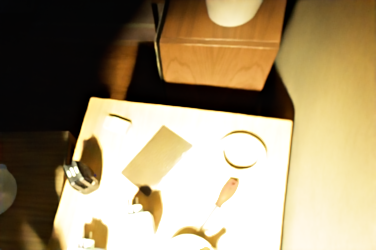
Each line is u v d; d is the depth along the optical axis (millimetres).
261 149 709
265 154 703
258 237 670
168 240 725
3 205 974
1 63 2215
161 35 870
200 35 831
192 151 775
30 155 1033
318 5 805
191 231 716
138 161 808
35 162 1018
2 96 2110
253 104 1036
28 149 1044
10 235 960
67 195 843
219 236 695
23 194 993
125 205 784
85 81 1933
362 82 486
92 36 2027
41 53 2126
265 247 660
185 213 733
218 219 707
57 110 1928
